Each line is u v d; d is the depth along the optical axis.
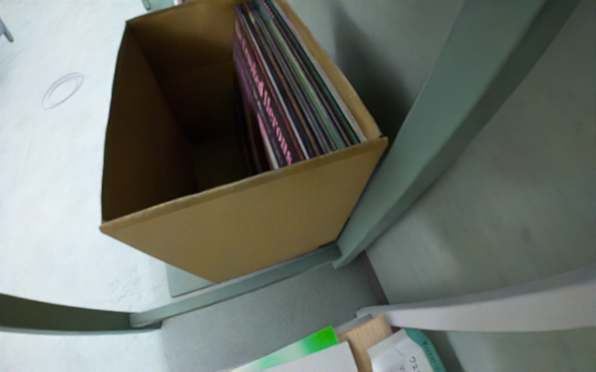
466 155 0.233
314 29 0.486
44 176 0.716
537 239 0.175
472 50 0.115
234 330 0.550
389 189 0.249
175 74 0.420
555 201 0.153
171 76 0.423
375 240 0.520
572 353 0.143
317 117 0.239
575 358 0.139
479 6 0.101
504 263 0.216
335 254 0.503
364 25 0.324
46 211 0.655
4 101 0.912
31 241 0.603
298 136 0.225
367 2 0.298
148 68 0.373
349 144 0.222
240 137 0.527
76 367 0.461
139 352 0.505
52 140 0.792
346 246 0.456
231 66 0.457
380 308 0.421
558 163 0.145
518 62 0.104
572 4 0.075
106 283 0.575
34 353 0.452
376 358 0.312
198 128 0.558
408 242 0.392
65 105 0.883
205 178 0.552
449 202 0.276
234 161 0.577
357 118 0.239
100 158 0.760
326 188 0.246
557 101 0.133
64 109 0.871
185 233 0.217
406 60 0.272
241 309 0.574
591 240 0.127
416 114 0.177
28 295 0.525
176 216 0.185
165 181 0.340
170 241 0.219
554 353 0.162
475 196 0.236
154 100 0.371
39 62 1.060
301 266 0.489
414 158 0.196
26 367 0.427
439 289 0.338
